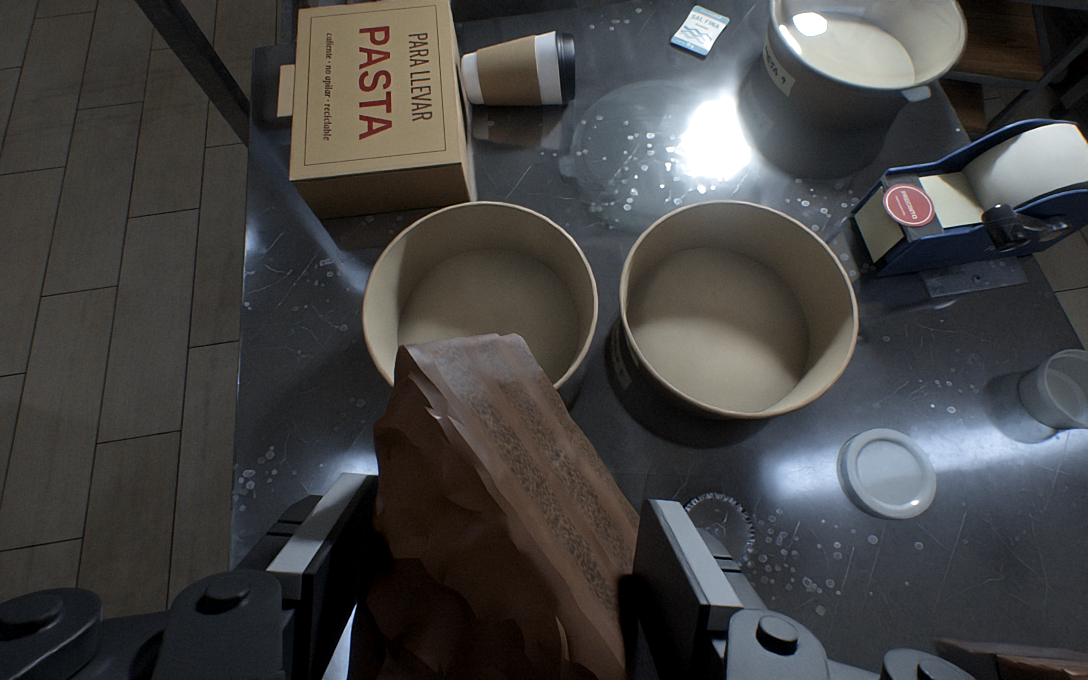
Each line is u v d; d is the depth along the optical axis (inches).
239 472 17.11
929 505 16.58
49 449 52.02
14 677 2.14
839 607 15.61
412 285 18.77
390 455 3.80
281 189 20.90
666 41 23.47
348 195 19.27
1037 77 54.88
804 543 16.22
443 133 18.82
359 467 17.13
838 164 21.10
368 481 4.21
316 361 18.40
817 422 17.52
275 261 19.78
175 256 59.41
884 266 19.50
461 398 4.03
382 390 18.02
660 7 24.20
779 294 18.70
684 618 3.40
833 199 20.53
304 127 18.97
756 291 18.75
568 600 3.60
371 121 19.04
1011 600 15.63
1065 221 16.67
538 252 18.83
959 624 15.43
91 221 61.11
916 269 19.14
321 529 3.48
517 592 3.58
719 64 22.97
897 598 15.68
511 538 3.60
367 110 19.21
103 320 56.77
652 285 18.86
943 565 15.98
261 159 21.41
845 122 21.15
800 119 21.89
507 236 18.76
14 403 53.66
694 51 23.06
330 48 20.28
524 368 5.65
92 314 57.02
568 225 20.22
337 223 20.34
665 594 3.80
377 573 3.85
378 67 19.93
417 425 3.70
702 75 22.77
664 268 19.10
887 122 21.81
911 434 17.35
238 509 16.71
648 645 4.17
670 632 3.62
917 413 17.59
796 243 17.63
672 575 3.70
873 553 16.11
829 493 16.73
